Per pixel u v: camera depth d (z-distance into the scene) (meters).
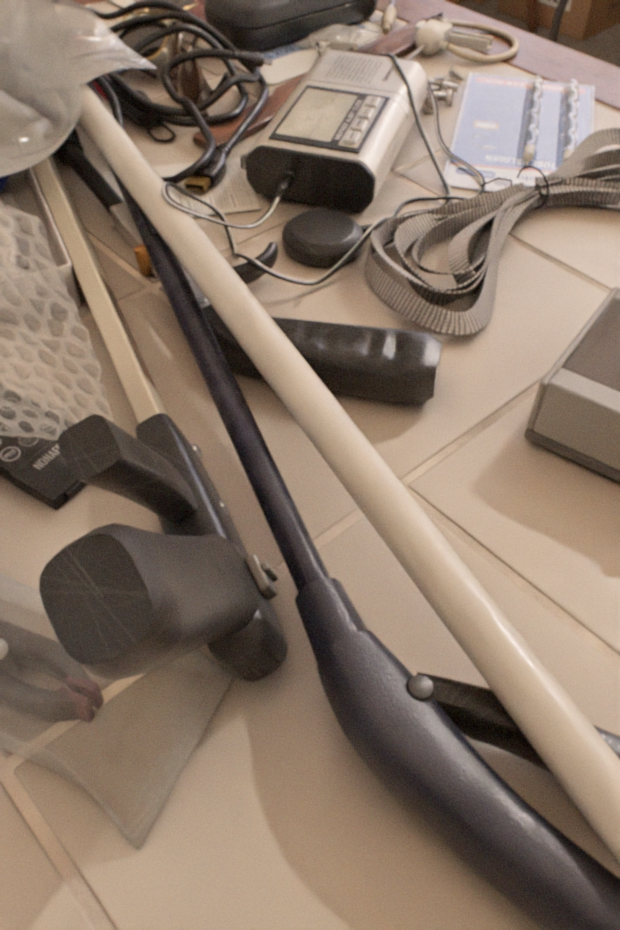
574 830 0.272
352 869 0.263
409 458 0.382
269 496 0.328
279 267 0.482
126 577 0.174
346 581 0.336
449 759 0.254
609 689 0.306
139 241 0.469
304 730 0.294
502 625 0.272
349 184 0.502
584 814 0.243
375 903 0.257
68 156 0.540
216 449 0.385
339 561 0.343
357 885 0.260
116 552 0.175
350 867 0.264
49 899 0.256
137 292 0.466
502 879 0.241
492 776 0.252
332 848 0.267
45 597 0.175
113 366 0.423
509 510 0.363
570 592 0.334
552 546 0.350
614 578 0.339
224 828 0.271
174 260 0.433
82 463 0.237
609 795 0.237
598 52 2.566
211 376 0.375
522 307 0.460
